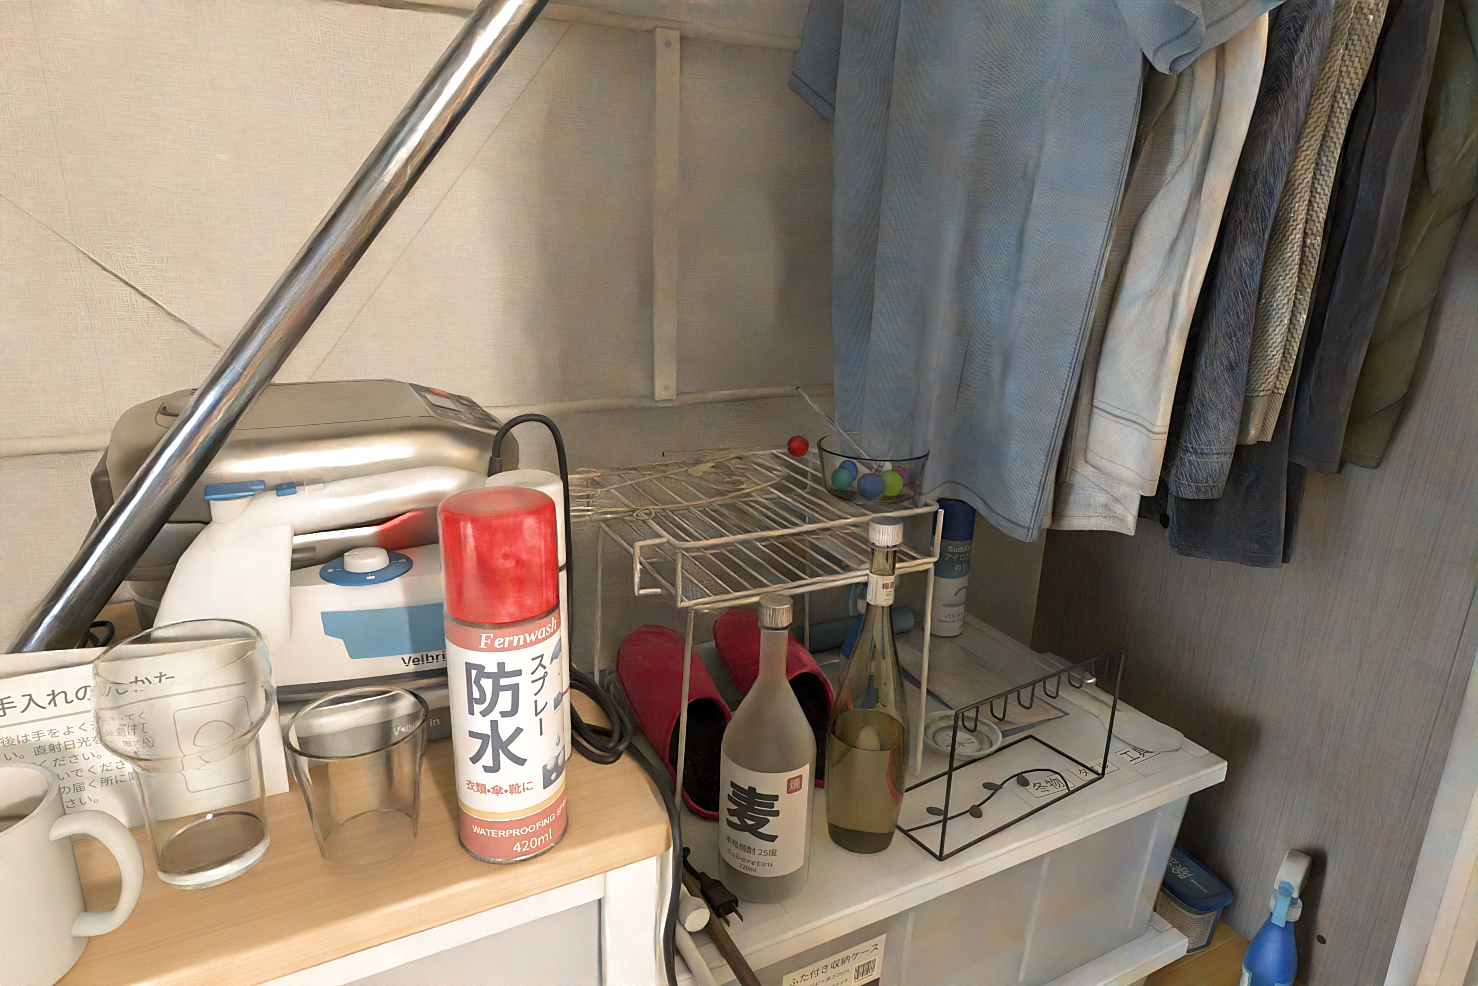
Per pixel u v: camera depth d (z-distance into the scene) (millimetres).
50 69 769
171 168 827
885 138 958
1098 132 722
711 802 884
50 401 834
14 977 414
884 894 793
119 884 497
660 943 594
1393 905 1079
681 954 717
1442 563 995
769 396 1162
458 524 461
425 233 944
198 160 835
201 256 857
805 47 1025
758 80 1068
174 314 842
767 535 774
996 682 1162
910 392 928
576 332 1050
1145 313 762
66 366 832
